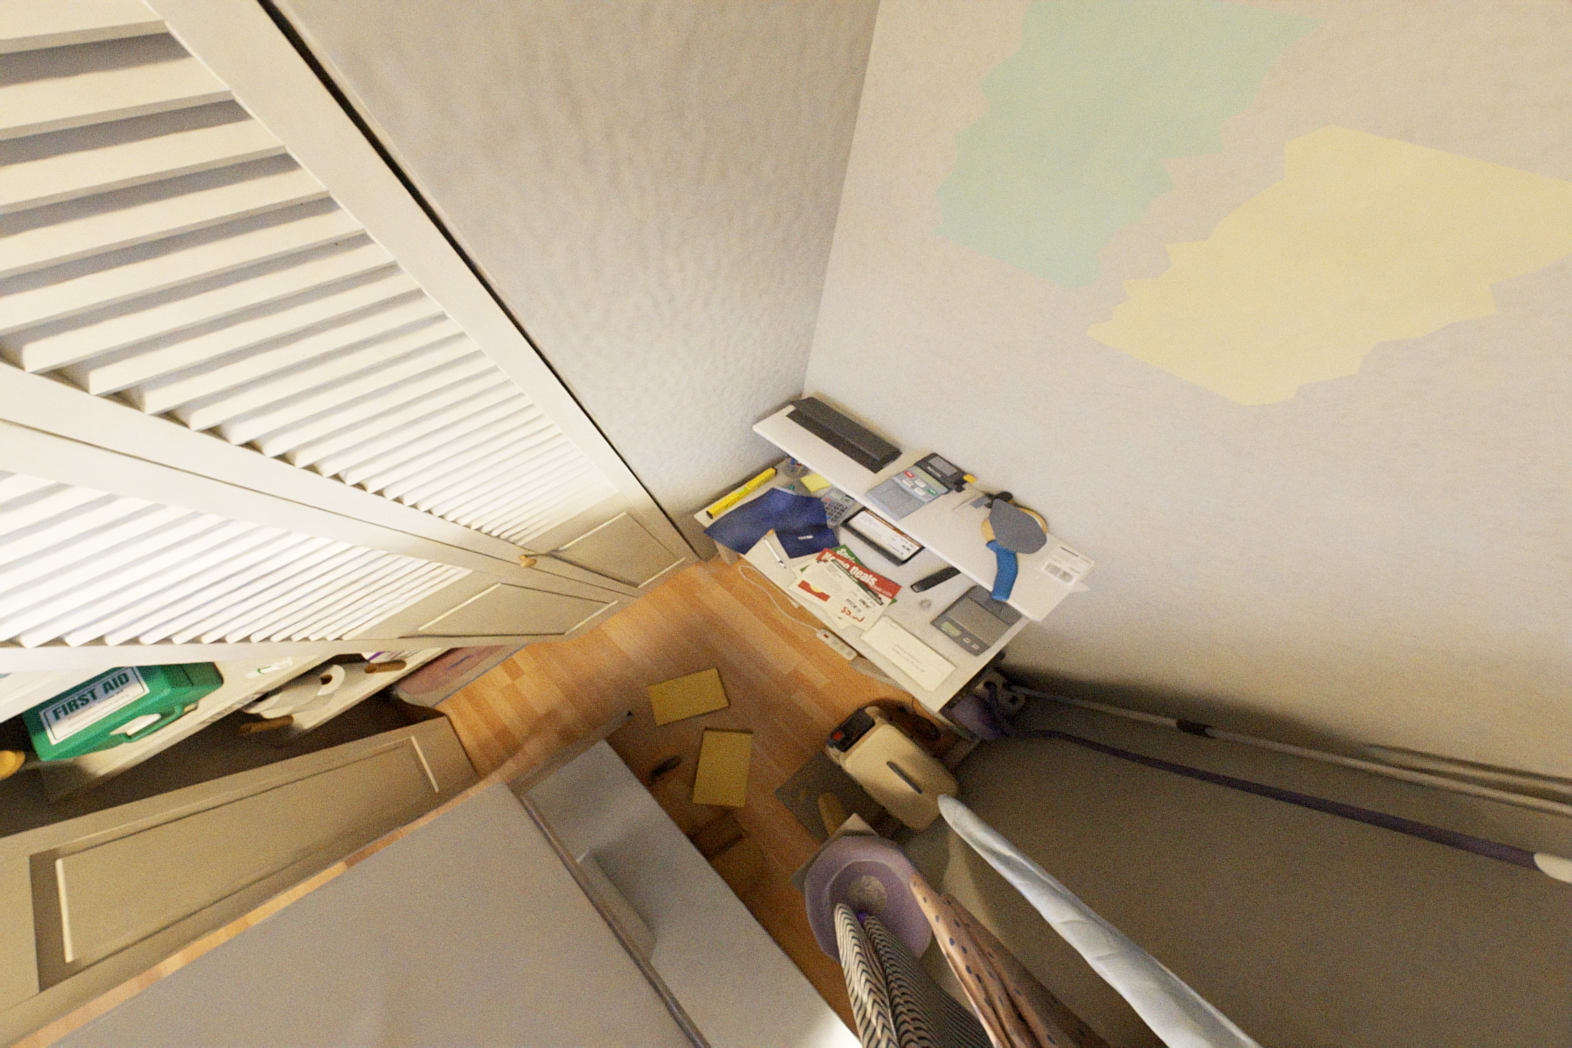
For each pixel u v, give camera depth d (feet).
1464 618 1.363
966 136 1.271
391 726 4.742
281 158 0.841
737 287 1.761
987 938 1.672
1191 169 1.024
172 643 1.598
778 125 1.286
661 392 2.039
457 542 2.157
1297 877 2.009
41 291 0.785
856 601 3.291
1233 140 0.950
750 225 1.535
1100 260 1.284
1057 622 3.167
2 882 1.943
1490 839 1.729
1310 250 0.995
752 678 5.231
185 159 0.749
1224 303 1.169
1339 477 1.298
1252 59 0.857
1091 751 3.522
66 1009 1.843
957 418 2.219
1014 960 1.765
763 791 4.652
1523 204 0.785
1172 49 0.911
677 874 3.723
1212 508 1.652
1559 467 0.995
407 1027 1.338
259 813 2.888
